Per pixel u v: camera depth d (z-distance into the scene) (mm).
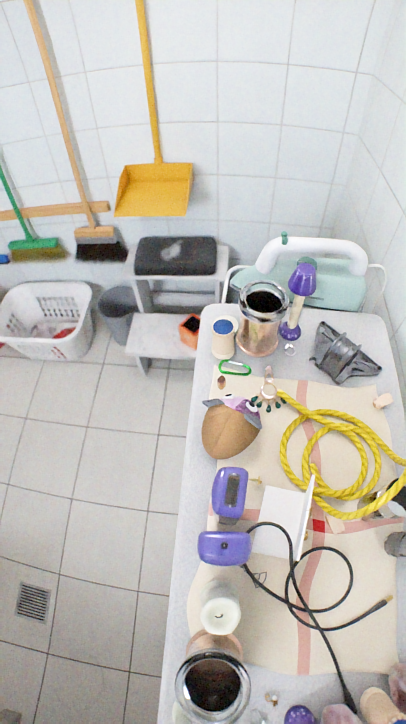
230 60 753
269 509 465
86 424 1466
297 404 535
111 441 1424
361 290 634
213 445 481
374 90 732
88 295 1532
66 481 1325
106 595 1076
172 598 403
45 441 1421
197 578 417
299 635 365
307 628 370
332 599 390
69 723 824
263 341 571
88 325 1609
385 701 293
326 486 473
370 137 804
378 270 817
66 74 786
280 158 1017
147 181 1100
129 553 1172
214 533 315
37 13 649
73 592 1074
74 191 1174
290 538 437
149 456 1387
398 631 355
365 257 604
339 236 1155
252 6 629
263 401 559
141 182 1099
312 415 524
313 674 334
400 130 625
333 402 556
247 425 486
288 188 1113
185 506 475
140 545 1190
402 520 443
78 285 1577
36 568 1118
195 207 1221
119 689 882
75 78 799
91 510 1262
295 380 581
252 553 435
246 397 567
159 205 1023
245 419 486
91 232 1279
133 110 901
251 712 314
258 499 477
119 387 1564
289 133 935
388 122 679
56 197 1197
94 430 1451
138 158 1054
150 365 1624
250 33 683
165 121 934
